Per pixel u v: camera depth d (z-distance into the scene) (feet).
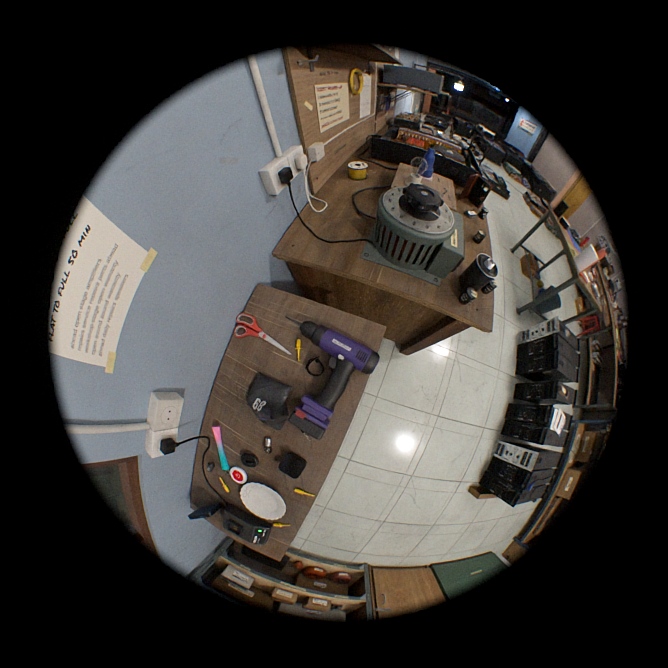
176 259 0.842
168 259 0.781
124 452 0.509
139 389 0.741
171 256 0.794
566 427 1.820
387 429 3.798
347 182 2.102
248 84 0.336
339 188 2.065
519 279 4.572
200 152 0.552
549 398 2.280
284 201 1.652
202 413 1.507
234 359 1.624
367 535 2.964
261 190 1.269
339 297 2.925
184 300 1.033
